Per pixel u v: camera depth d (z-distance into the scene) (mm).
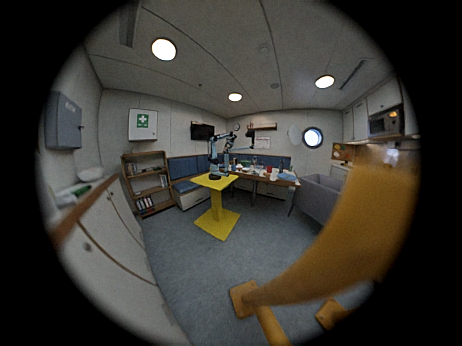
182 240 722
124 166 687
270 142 1933
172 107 1222
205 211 1320
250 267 464
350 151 764
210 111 1965
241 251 645
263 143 2041
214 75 761
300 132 1373
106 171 526
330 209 460
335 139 964
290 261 427
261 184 1729
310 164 1418
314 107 1062
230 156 2666
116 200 332
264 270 413
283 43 243
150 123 869
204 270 434
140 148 934
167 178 1280
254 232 889
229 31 220
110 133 518
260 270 420
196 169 1860
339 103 608
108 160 545
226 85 983
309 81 552
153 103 925
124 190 748
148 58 285
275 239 730
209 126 1989
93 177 203
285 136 1679
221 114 2206
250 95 1229
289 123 1552
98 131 372
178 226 922
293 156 1647
